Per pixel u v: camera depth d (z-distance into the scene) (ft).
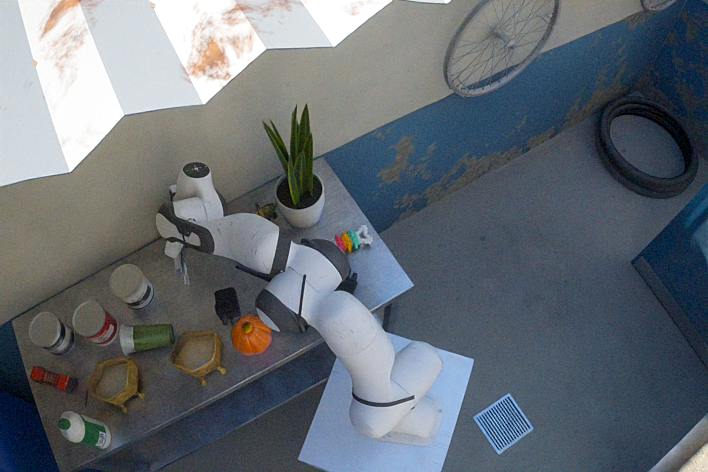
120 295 4.704
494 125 7.712
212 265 5.255
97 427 4.191
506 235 8.535
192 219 4.107
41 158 0.779
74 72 0.824
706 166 9.209
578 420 7.062
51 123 0.819
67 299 5.071
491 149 8.356
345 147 6.057
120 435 4.421
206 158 4.900
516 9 5.608
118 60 0.819
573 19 6.436
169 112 4.181
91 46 0.816
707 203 6.129
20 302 4.886
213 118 4.532
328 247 3.512
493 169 9.090
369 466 4.522
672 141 9.495
